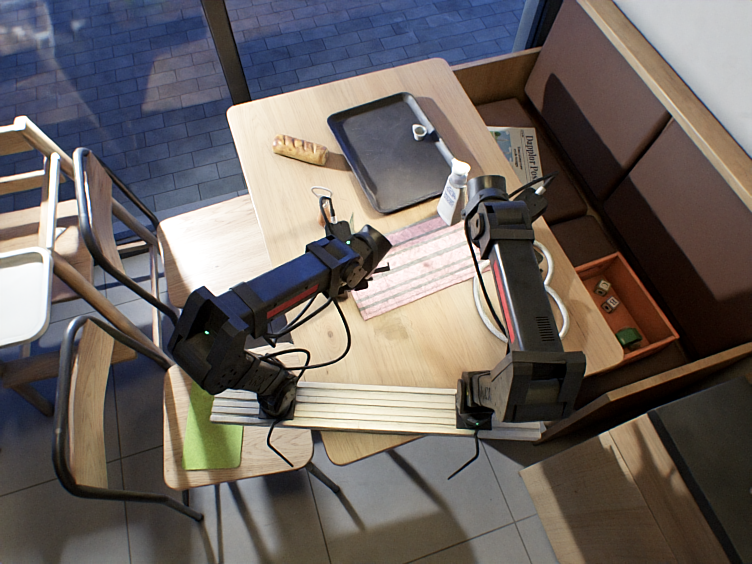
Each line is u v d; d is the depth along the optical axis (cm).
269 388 81.9
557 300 111.0
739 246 116.1
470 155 132.1
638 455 89.8
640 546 97.9
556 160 169.1
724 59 112.9
